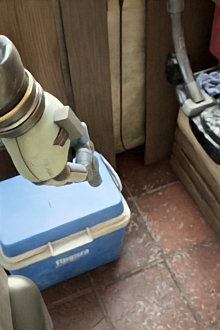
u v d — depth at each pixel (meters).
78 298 1.592
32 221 1.299
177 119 1.788
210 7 1.455
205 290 1.600
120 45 1.447
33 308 0.466
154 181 1.876
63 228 1.308
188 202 1.813
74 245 1.333
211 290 1.600
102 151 1.761
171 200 1.820
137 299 1.586
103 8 1.301
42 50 1.331
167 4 1.278
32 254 1.334
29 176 0.400
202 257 1.674
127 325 1.534
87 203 1.331
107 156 1.796
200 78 1.419
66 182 0.466
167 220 1.767
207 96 1.362
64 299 1.594
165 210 1.794
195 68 1.625
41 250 1.338
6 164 1.628
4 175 1.667
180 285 1.615
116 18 1.386
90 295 1.598
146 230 1.743
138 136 1.932
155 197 1.830
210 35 1.541
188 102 1.349
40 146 0.385
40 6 1.224
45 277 1.521
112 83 1.606
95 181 0.517
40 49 1.326
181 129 1.675
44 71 1.391
